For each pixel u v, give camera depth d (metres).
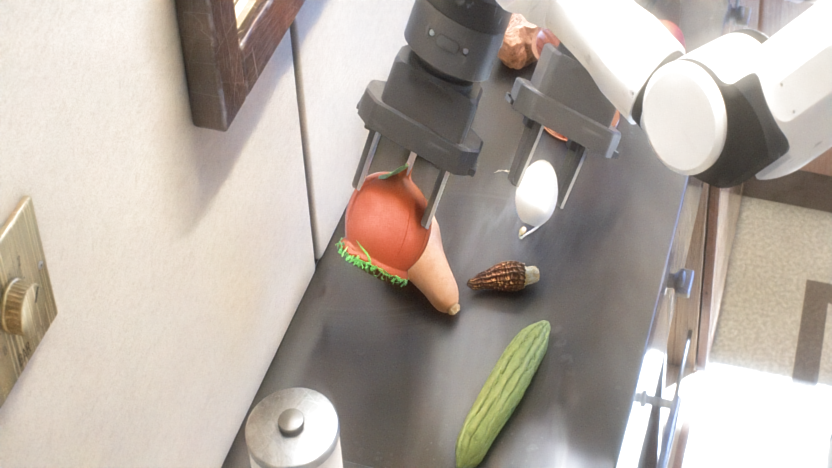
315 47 1.491
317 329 1.531
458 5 1.294
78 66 1.037
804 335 2.710
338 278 1.583
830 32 1.068
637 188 1.656
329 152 1.572
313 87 1.501
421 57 1.320
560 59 1.447
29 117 0.981
